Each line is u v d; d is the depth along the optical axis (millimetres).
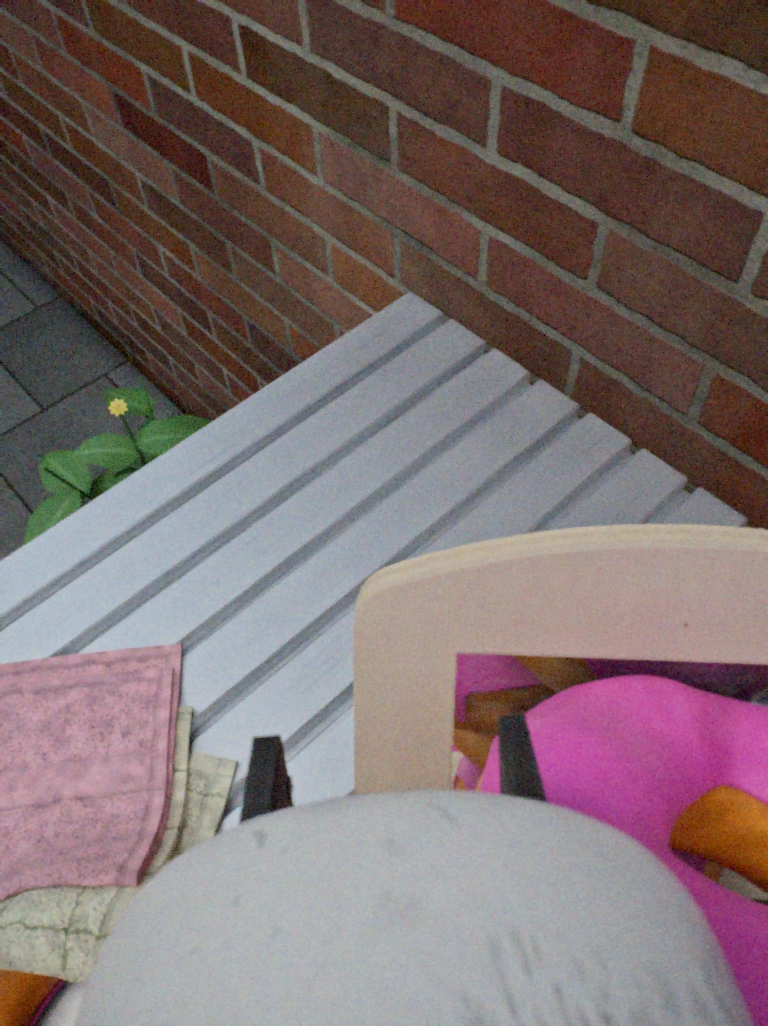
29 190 1653
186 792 438
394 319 649
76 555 533
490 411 602
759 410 577
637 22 480
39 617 508
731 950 117
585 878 85
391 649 193
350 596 513
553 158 586
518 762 116
